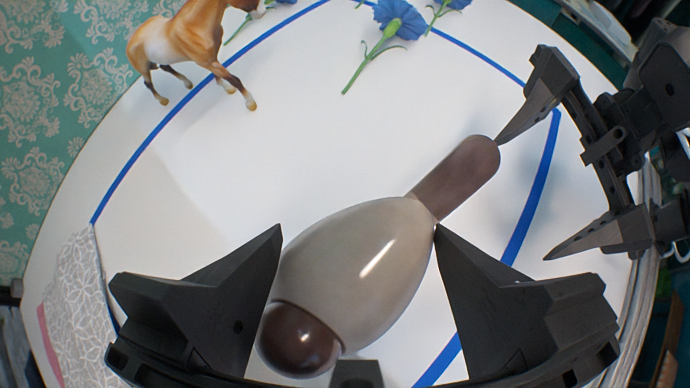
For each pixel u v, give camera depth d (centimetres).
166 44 16.1
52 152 19.7
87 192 22.8
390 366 17.4
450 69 28.1
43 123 16.0
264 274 10.5
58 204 22.2
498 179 22.9
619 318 15.9
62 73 15.7
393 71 27.6
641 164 7.8
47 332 12.8
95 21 16.0
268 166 23.4
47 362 12.2
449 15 33.3
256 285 9.8
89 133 26.0
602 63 62.5
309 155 23.8
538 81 12.0
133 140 25.3
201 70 28.9
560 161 23.7
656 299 63.3
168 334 5.4
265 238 10.8
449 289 10.3
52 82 14.7
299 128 24.8
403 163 23.4
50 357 11.1
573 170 23.4
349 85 26.2
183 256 20.4
